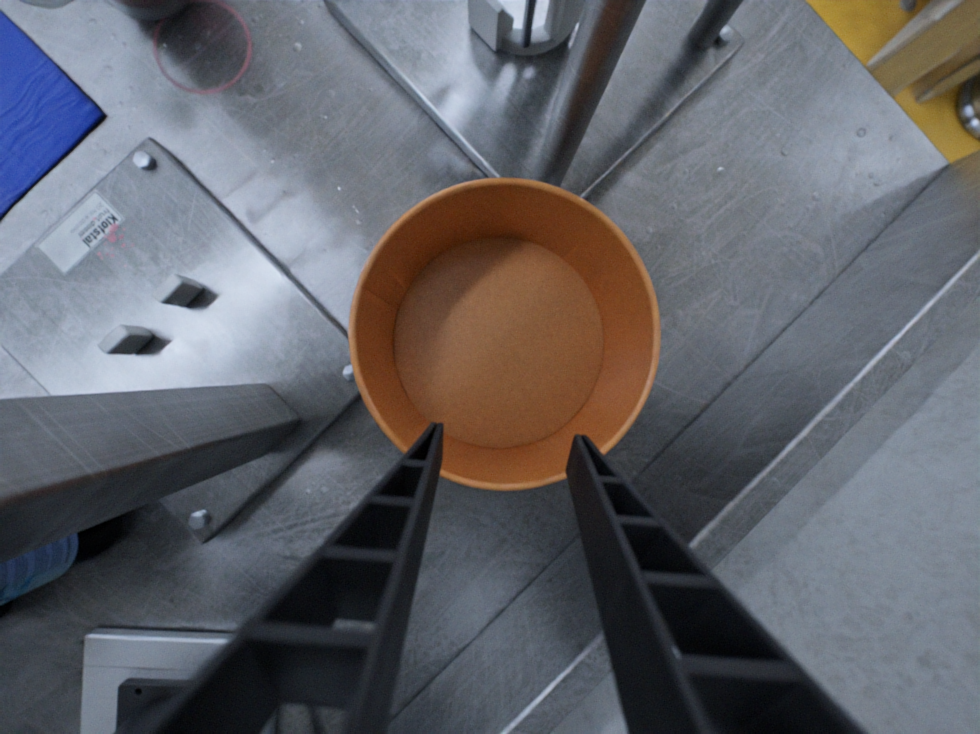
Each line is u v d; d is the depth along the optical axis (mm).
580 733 207
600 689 219
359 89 244
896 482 185
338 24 243
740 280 255
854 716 134
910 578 152
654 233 252
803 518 206
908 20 1136
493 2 207
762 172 255
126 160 226
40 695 237
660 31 239
